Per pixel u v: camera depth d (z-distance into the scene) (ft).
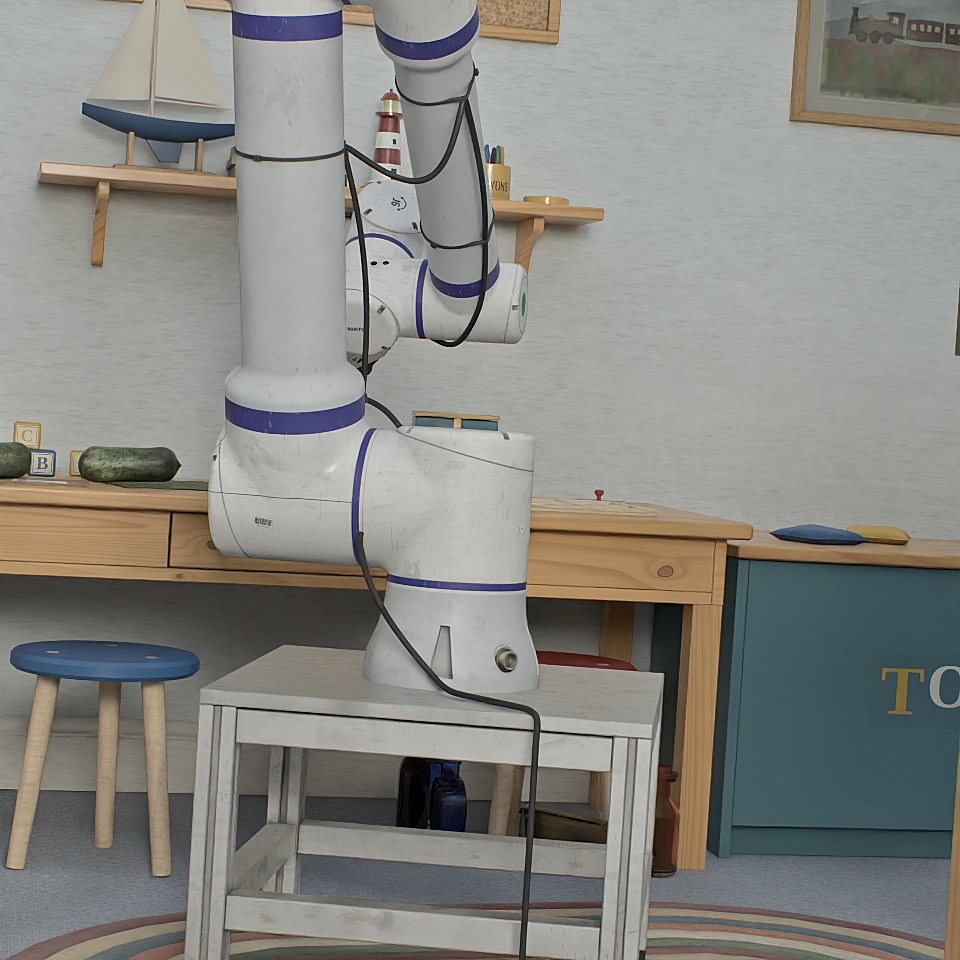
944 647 11.434
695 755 10.873
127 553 10.236
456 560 8.012
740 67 12.552
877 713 11.372
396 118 11.819
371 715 7.579
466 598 8.020
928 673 11.421
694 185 12.529
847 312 12.760
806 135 12.655
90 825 11.054
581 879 10.519
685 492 12.607
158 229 11.908
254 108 7.711
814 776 11.318
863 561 11.254
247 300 7.991
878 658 11.359
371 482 8.063
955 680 11.455
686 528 10.696
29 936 8.816
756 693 11.229
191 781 12.043
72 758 11.901
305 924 7.631
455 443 7.999
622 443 12.514
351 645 12.242
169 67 11.633
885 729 11.387
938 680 11.435
